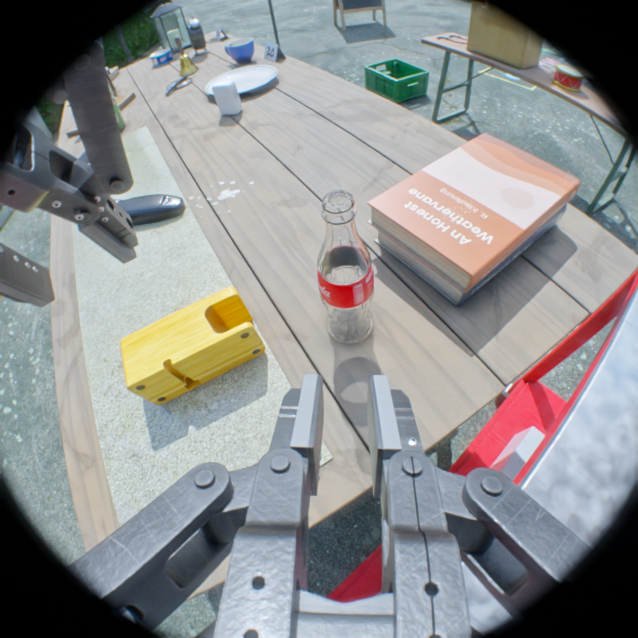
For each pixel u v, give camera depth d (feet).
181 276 1.400
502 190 1.138
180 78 2.789
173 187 1.801
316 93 2.264
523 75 4.109
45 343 4.433
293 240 1.438
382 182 1.585
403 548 0.175
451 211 1.106
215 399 1.071
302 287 1.288
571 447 0.906
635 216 4.361
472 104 6.595
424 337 1.104
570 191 1.112
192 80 2.844
